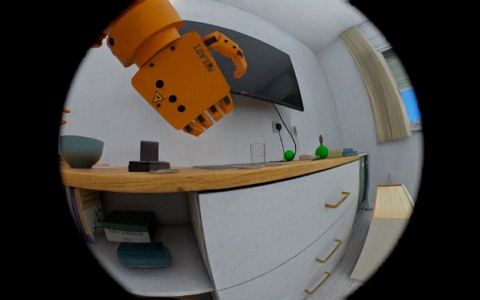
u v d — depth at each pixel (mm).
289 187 244
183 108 121
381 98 823
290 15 962
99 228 207
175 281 161
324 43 1329
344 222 413
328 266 356
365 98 1061
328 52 1406
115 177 109
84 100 295
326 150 493
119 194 375
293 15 951
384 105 795
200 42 86
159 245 226
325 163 314
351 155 500
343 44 1106
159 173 153
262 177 208
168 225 458
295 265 241
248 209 197
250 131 755
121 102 431
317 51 1563
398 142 689
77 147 109
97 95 347
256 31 949
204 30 516
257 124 785
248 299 165
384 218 270
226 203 181
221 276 155
